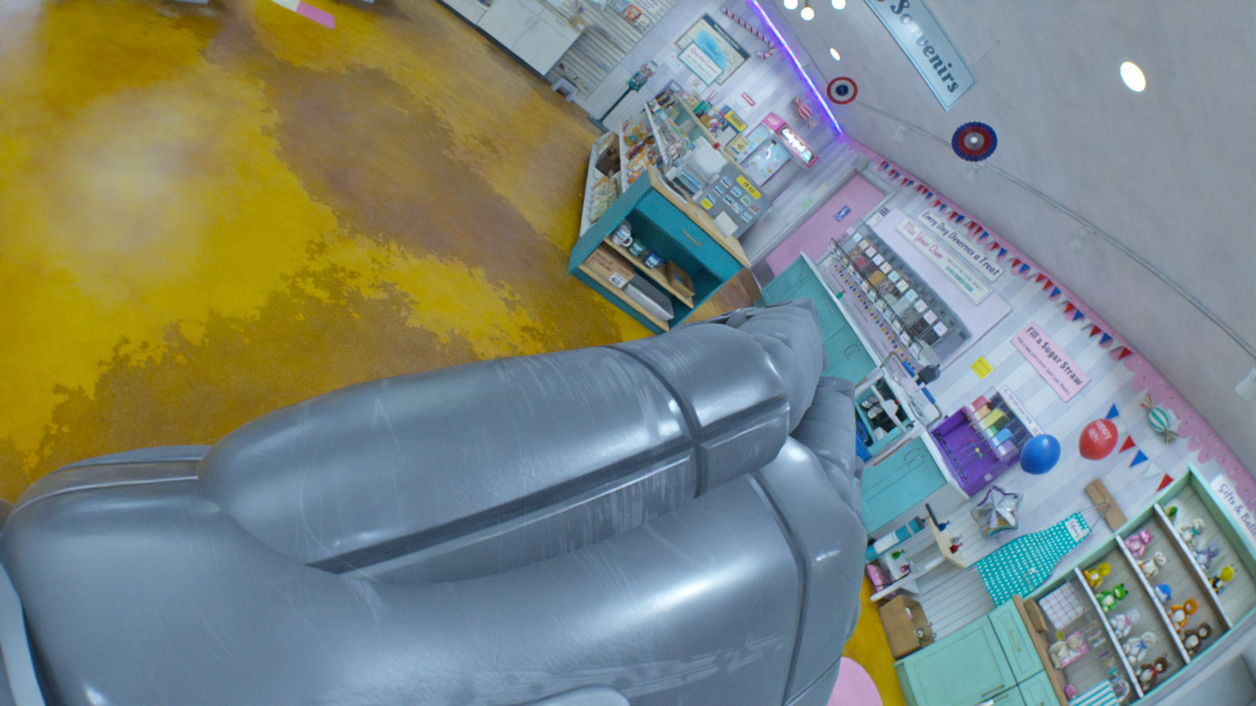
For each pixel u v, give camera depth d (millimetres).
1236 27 740
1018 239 3869
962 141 2871
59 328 726
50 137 859
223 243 1350
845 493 64
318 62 2567
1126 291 2483
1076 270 3078
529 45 6325
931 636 2632
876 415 4016
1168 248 1832
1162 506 1990
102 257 928
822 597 53
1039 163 2782
